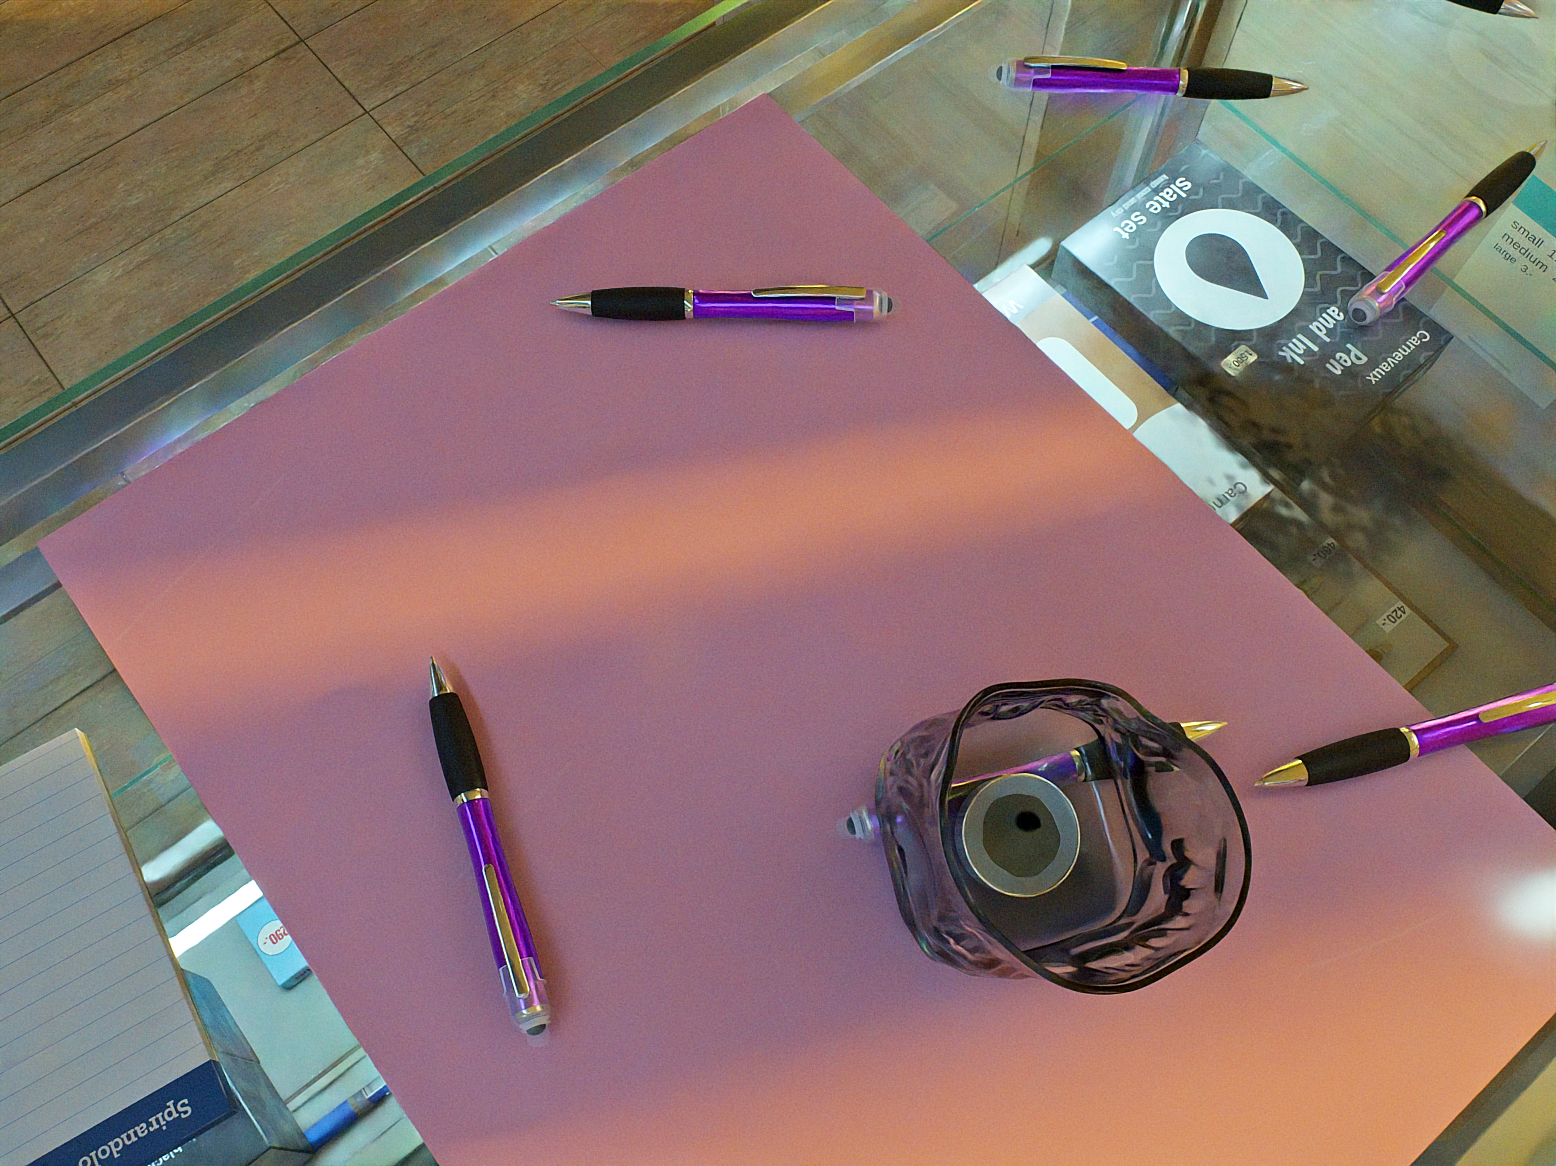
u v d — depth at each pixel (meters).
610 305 0.542
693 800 0.468
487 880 0.441
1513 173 0.569
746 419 0.532
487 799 0.460
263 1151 0.586
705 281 0.560
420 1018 0.439
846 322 0.551
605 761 0.474
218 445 0.529
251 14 1.867
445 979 0.444
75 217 1.721
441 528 0.513
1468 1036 0.434
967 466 0.523
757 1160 0.420
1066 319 0.798
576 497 0.518
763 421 0.532
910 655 0.490
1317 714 0.480
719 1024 0.437
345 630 0.496
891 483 0.520
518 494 0.519
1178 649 0.490
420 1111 0.427
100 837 0.461
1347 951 0.445
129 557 0.509
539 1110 0.427
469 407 0.535
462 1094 0.429
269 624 0.497
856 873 0.457
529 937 0.439
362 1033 0.437
